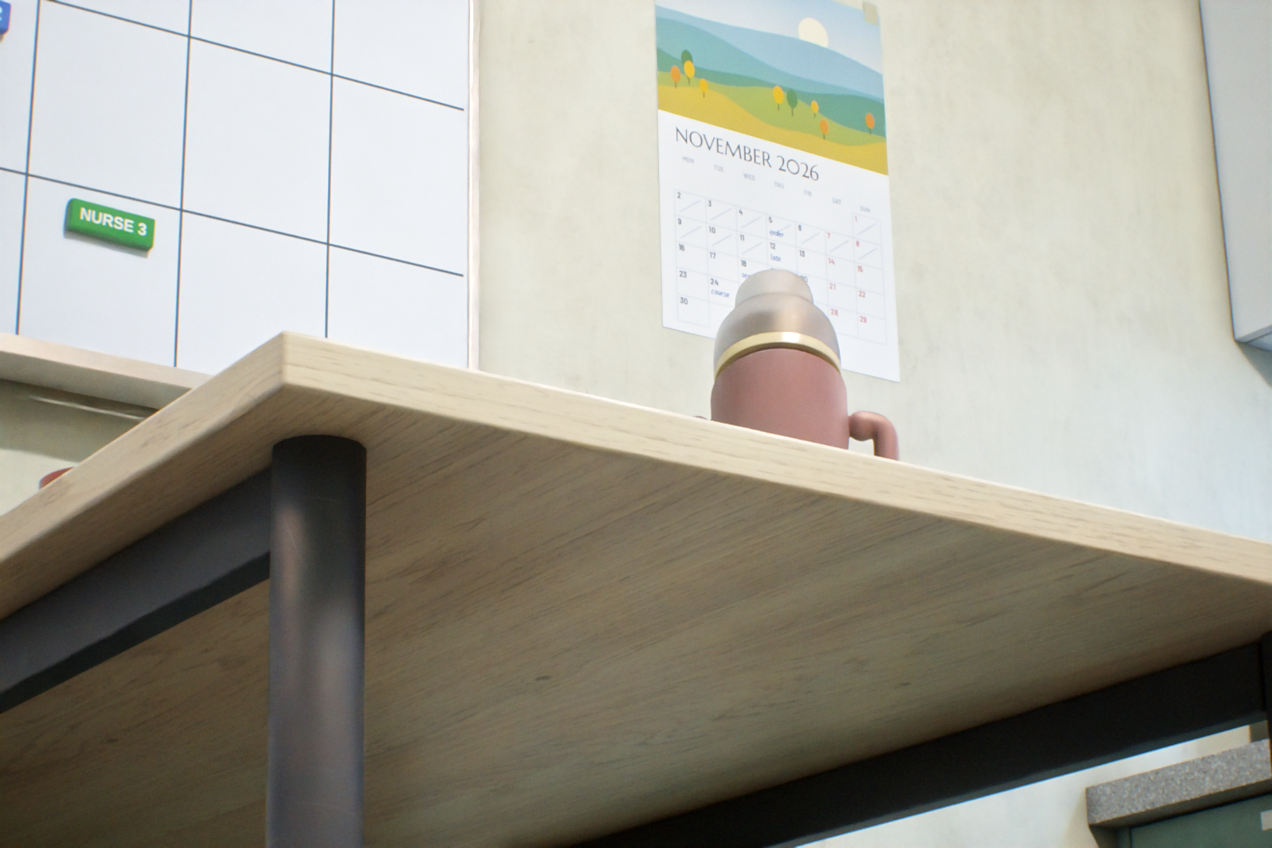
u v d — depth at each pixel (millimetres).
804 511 1255
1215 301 3191
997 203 3017
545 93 2685
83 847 2009
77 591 1323
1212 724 1516
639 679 1548
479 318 2544
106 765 1741
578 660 1505
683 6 2822
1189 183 3222
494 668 1518
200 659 1488
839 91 2920
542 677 1539
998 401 2934
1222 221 3239
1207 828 2756
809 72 2902
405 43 2585
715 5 2849
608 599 1389
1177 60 3273
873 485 1253
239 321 2396
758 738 1698
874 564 1339
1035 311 3006
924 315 2904
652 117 2757
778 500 1238
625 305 2671
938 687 1583
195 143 2419
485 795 1847
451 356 2518
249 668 1508
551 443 1157
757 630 1452
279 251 2440
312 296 2448
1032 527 1305
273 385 1090
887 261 2892
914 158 2960
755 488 1221
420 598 1380
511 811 1901
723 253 2761
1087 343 3041
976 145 3023
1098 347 3050
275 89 2484
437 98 2589
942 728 1685
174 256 2375
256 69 2478
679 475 1201
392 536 1278
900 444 2833
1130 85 3208
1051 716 1624
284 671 1111
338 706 1106
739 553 1316
